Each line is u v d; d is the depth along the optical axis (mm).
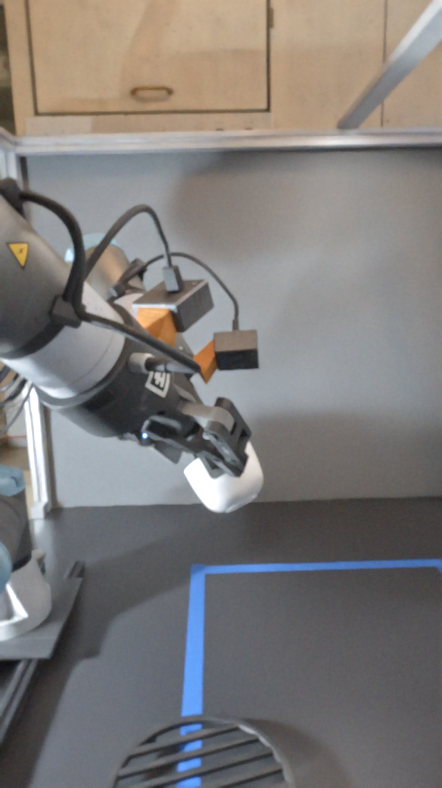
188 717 586
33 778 538
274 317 1119
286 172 1061
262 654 709
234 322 533
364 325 1124
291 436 1172
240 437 384
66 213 255
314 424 1167
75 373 296
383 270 1102
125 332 260
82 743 578
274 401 1155
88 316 265
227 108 1439
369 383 1150
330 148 1048
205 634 752
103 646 732
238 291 1107
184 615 796
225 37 1404
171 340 378
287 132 1018
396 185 1068
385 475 1193
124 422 329
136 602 832
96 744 576
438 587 852
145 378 322
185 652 716
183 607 816
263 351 1133
